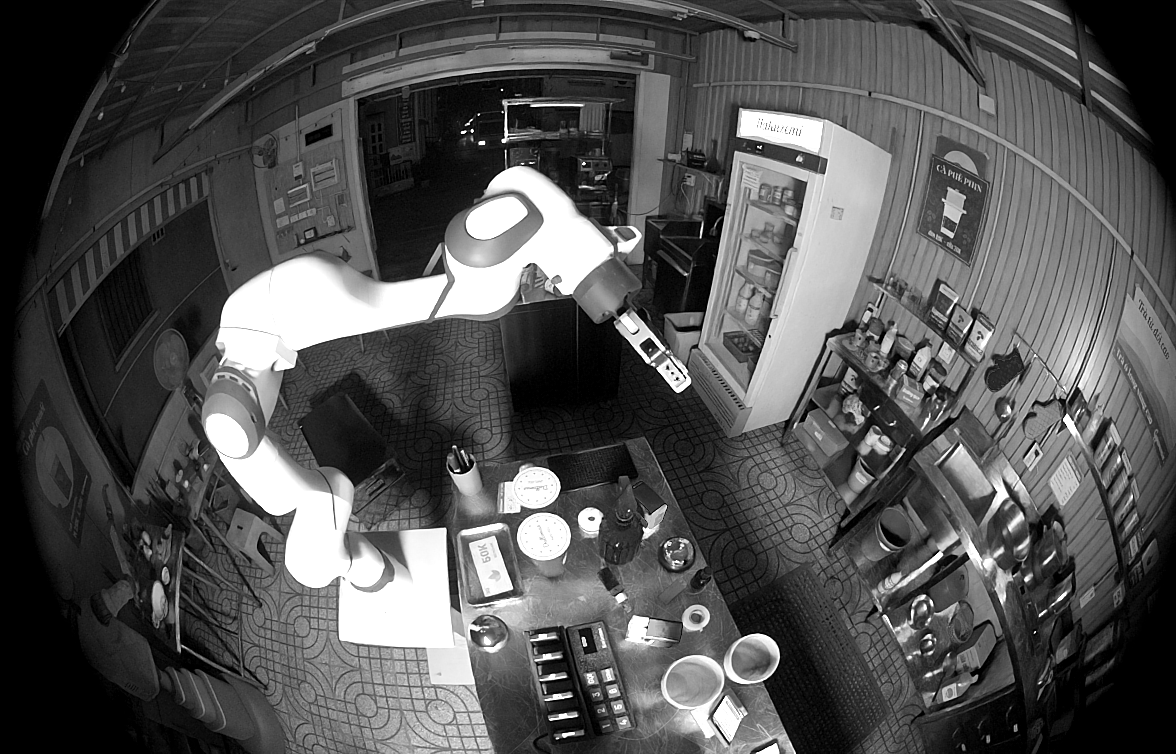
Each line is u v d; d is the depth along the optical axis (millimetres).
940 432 1315
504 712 432
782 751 329
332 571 431
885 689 813
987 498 856
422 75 2155
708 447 2163
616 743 395
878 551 1255
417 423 2186
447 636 621
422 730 781
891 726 591
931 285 1270
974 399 1089
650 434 2234
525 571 686
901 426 1233
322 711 639
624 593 644
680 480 1967
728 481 1962
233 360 241
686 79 2868
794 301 1561
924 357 1305
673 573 697
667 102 3130
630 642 574
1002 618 357
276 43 626
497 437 2151
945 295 1108
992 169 627
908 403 1261
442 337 2980
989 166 638
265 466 335
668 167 3701
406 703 872
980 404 1037
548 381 2118
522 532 602
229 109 991
